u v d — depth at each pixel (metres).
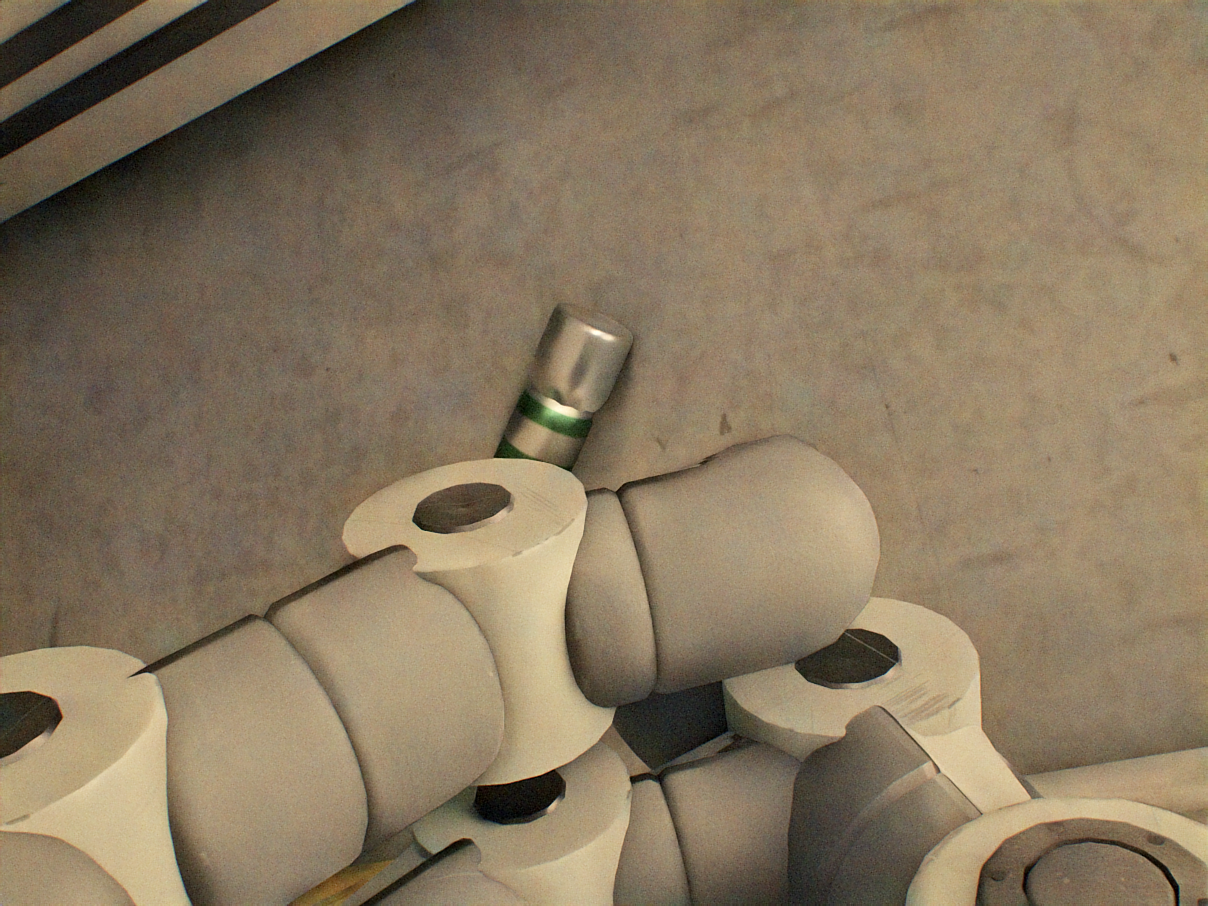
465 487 0.125
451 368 0.241
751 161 0.213
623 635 0.118
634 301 0.224
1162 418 0.187
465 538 0.117
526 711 0.119
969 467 0.200
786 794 0.134
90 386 0.283
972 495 0.200
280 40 0.213
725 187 0.215
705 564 0.119
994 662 0.200
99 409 0.283
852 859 0.123
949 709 0.135
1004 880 0.108
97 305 0.281
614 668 0.120
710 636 0.120
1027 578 0.197
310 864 0.105
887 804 0.125
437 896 0.123
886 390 0.205
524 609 0.116
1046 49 0.192
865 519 0.125
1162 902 0.103
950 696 0.136
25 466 0.294
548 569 0.116
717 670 0.124
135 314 0.276
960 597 0.201
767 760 0.136
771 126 0.211
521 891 0.126
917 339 0.202
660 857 0.131
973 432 0.199
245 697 0.102
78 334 0.284
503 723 0.117
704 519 0.120
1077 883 0.106
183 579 0.274
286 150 0.256
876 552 0.127
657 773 0.141
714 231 0.217
